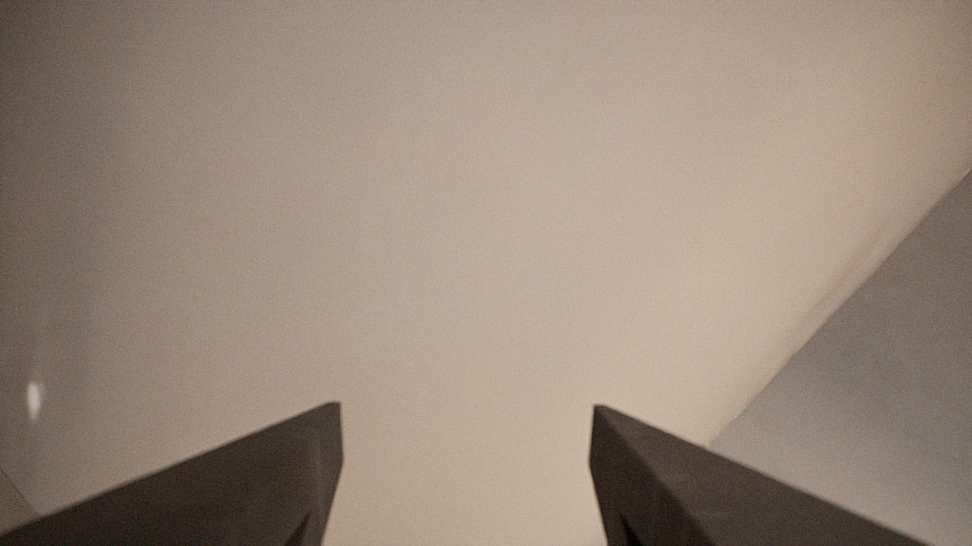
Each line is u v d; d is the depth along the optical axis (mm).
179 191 218
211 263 226
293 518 122
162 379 254
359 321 225
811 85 186
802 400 543
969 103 208
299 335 231
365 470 259
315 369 237
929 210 254
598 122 187
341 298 221
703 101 185
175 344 245
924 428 532
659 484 112
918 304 572
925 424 533
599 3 172
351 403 242
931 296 574
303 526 129
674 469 115
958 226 599
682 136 190
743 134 192
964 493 512
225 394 249
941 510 508
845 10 176
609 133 189
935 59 191
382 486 263
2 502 531
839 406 540
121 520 97
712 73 181
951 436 529
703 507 103
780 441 531
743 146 194
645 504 118
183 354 246
